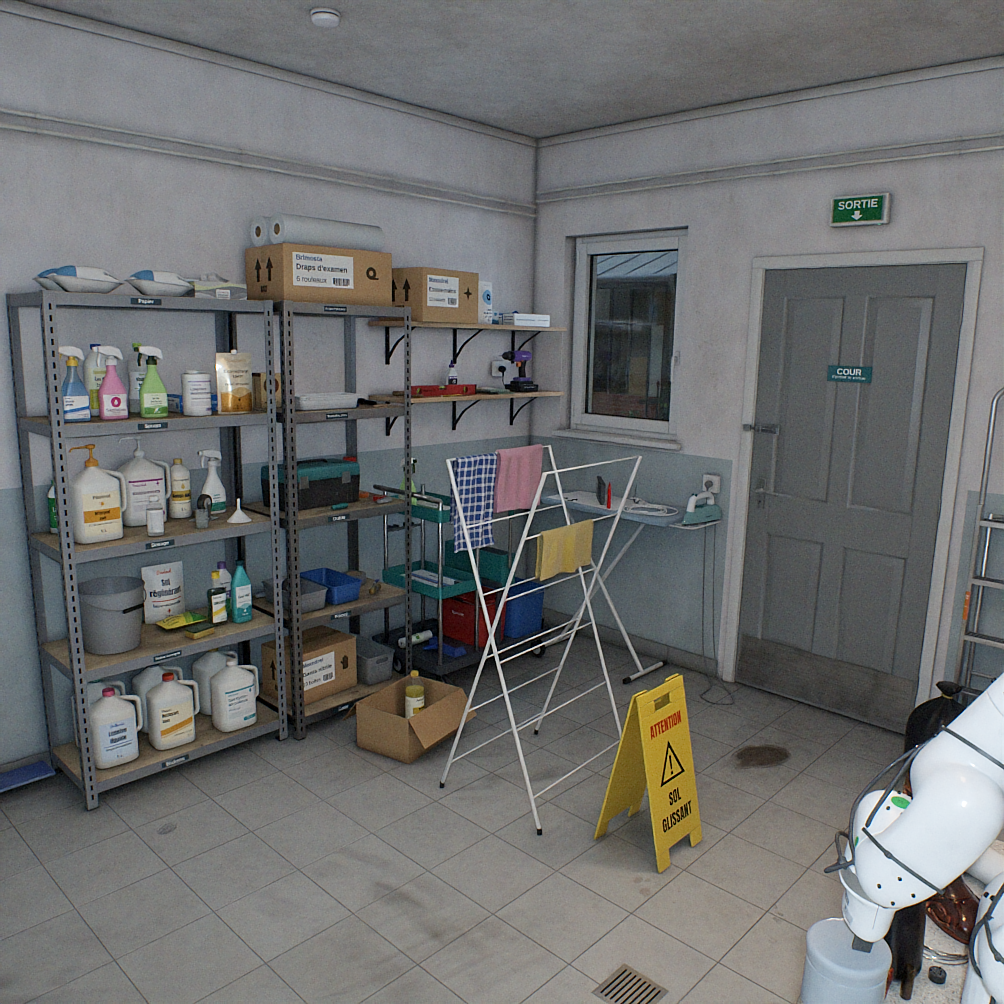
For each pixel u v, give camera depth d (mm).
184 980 2184
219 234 3421
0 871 2602
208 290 3104
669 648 4499
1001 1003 726
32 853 2703
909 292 3440
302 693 3524
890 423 3567
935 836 769
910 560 3576
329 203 3779
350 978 2215
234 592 3391
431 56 3321
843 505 3753
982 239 3221
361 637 4140
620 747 2745
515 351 4558
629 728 2740
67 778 3179
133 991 2137
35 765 3143
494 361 4681
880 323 3542
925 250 3359
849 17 2793
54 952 2262
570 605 4971
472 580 4039
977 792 759
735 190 3914
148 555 3403
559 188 4591
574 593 4937
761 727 3758
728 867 2733
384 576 4172
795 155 3693
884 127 3416
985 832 754
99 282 2790
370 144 3891
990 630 3382
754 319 3920
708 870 2716
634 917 2484
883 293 3513
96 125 2975
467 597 4561
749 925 2453
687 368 4219
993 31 2849
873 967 895
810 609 3934
